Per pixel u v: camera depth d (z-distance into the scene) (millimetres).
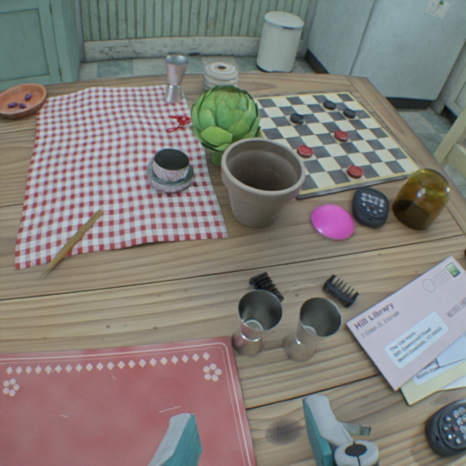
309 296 494
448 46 1944
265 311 409
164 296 468
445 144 894
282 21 2089
